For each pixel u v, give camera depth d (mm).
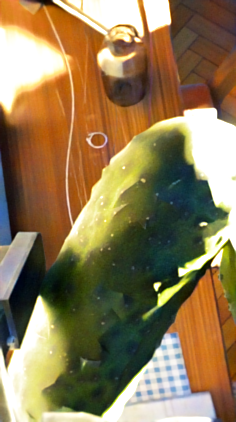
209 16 1188
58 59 431
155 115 417
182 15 1195
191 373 390
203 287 397
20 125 427
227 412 385
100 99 423
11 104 430
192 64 1178
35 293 120
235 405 387
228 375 388
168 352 393
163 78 420
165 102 418
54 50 432
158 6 428
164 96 418
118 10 431
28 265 112
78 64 429
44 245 413
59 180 418
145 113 418
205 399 377
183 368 391
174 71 420
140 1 430
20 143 425
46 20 436
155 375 392
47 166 421
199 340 393
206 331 393
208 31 1184
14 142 426
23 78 432
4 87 432
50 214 416
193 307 396
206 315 394
